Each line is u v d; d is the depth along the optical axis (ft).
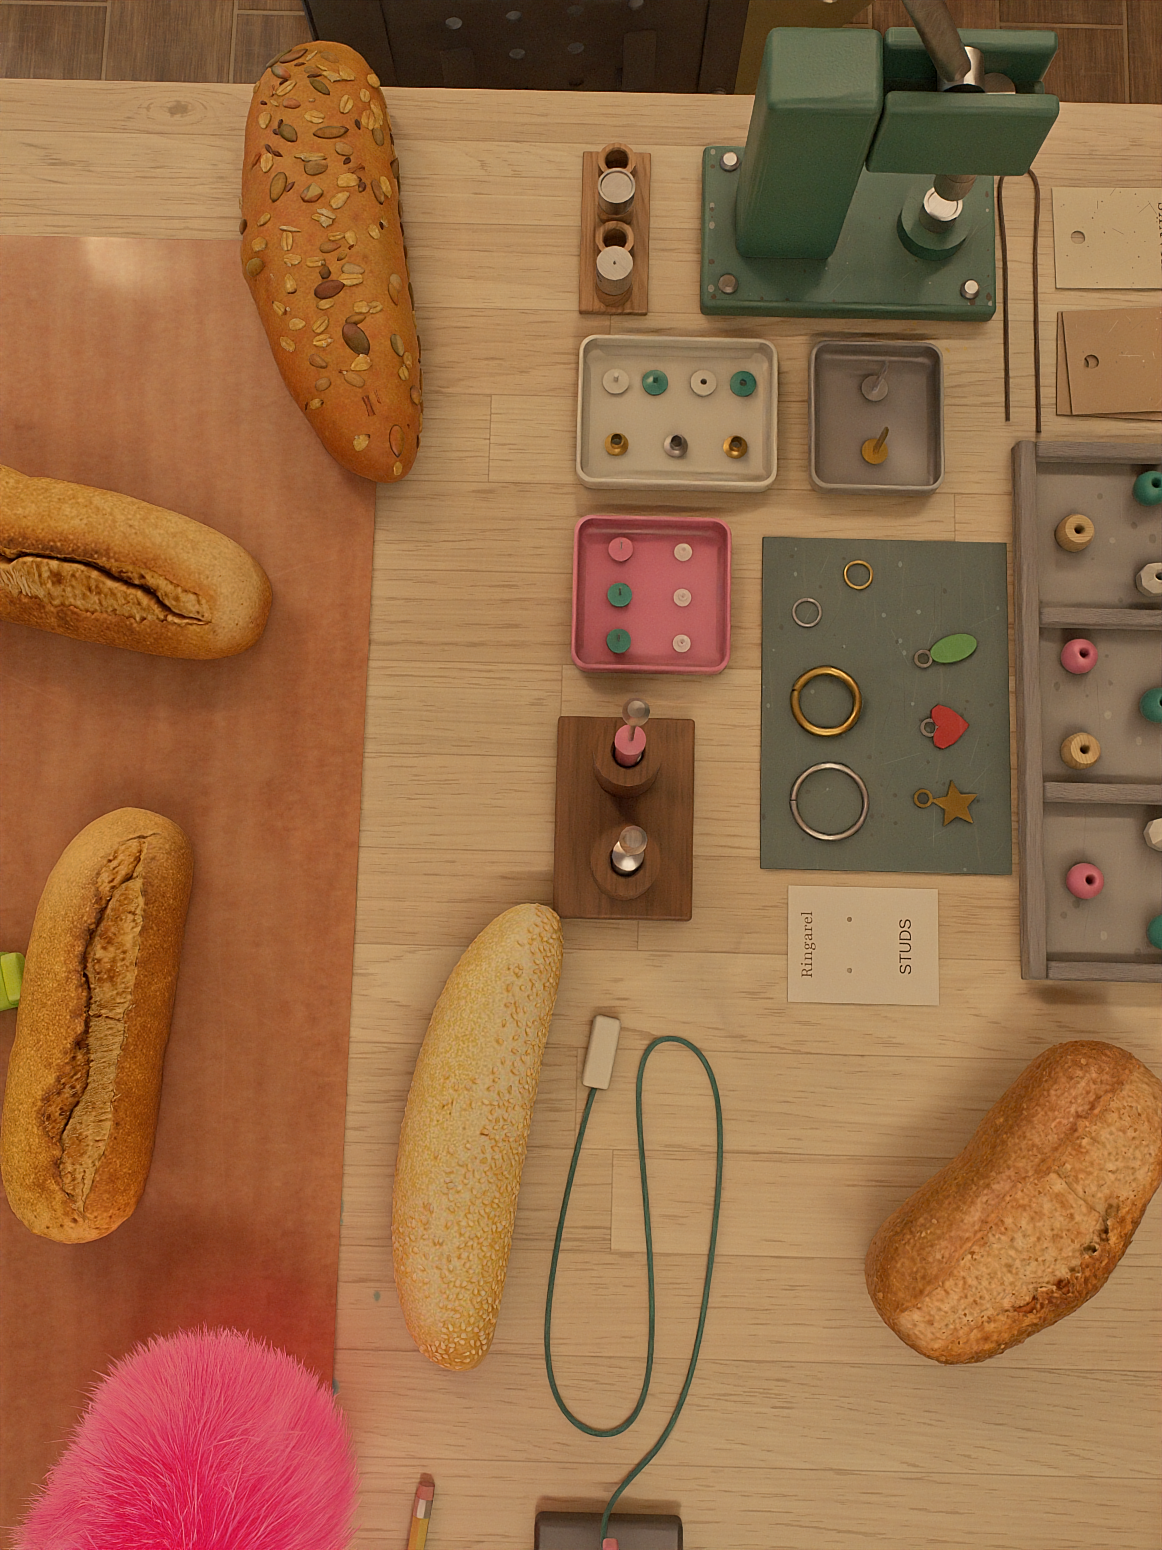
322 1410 1.702
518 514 2.053
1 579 1.898
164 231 2.118
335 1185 1.911
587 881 1.936
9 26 5.403
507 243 2.114
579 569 2.027
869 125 1.731
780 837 1.977
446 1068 1.808
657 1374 1.880
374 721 2.009
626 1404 1.874
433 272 2.107
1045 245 2.112
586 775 1.957
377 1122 1.928
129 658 2.018
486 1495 1.858
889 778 1.989
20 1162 1.782
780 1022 1.946
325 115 1.986
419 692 2.015
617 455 2.050
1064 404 2.070
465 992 1.833
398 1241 1.804
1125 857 1.966
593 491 2.058
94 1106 1.785
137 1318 1.887
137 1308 1.889
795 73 1.707
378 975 1.957
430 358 2.088
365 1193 1.914
